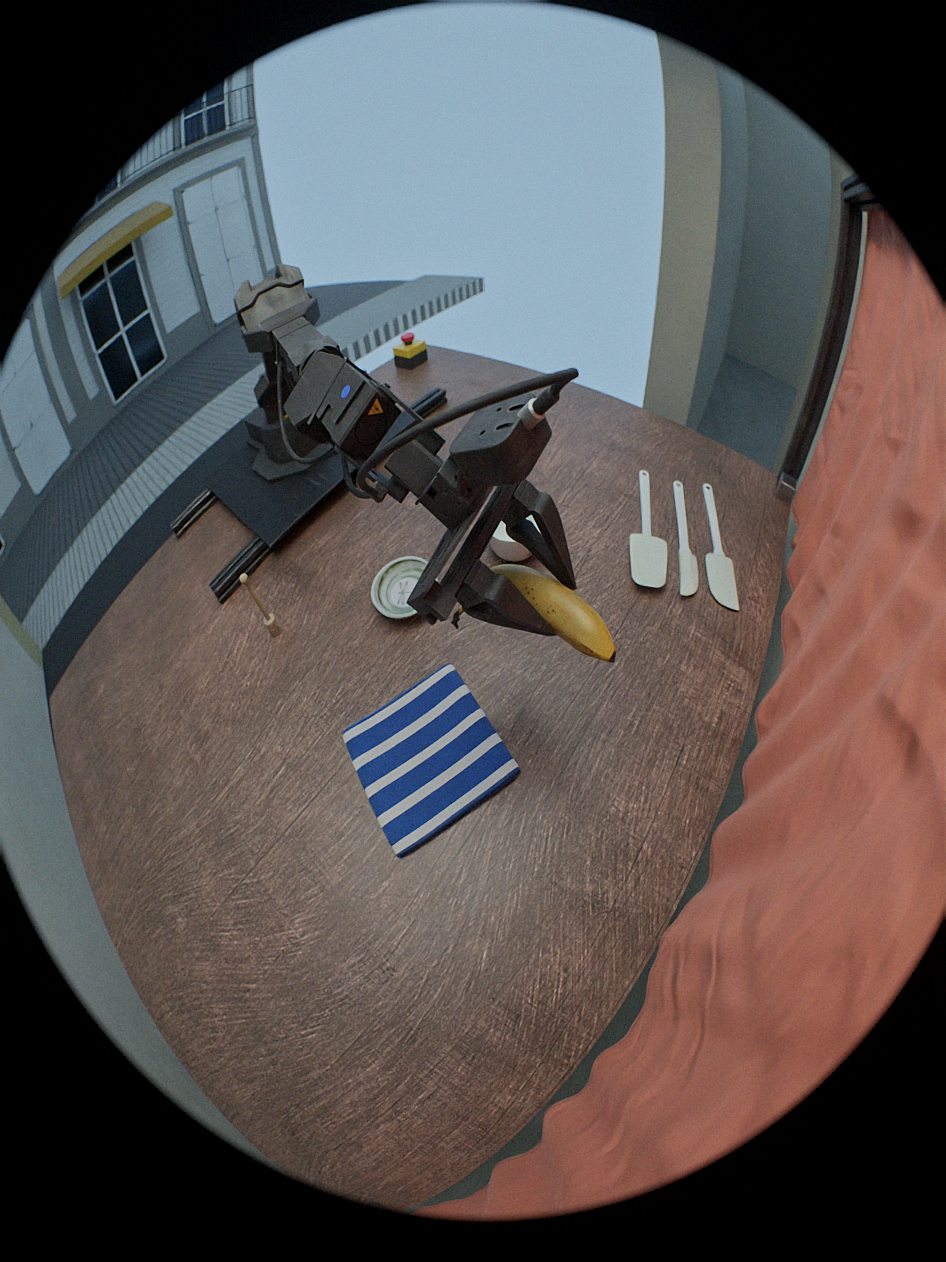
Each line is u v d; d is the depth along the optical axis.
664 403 1.478
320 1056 0.265
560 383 0.181
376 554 0.639
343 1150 0.185
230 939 0.334
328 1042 0.277
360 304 4.170
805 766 0.241
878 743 0.154
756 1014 0.128
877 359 0.272
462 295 4.226
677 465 0.719
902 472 0.197
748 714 0.448
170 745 0.473
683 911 0.333
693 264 1.027
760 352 2.644
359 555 0.641
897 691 0.146
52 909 0.505
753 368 2.740
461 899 0.372
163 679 0.536
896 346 0.223
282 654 0.549
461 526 0.291
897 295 0.188
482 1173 0.289
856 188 0.146
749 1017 0.132
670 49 0.383
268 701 0.509
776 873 0.212
